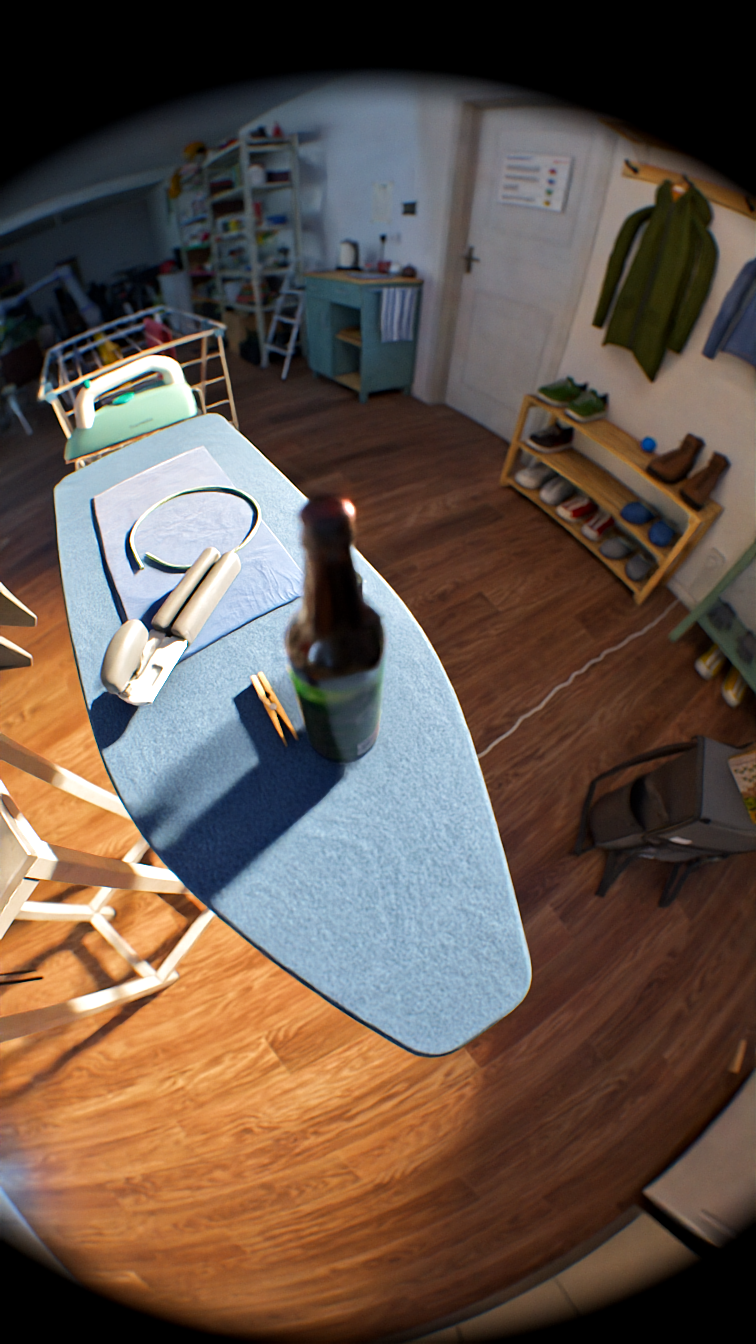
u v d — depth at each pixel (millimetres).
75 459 586
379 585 419
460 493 1824
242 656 379
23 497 1935
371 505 1755
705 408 986
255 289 2019
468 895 292
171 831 306
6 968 869
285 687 365
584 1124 729
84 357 3595
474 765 338
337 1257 514
